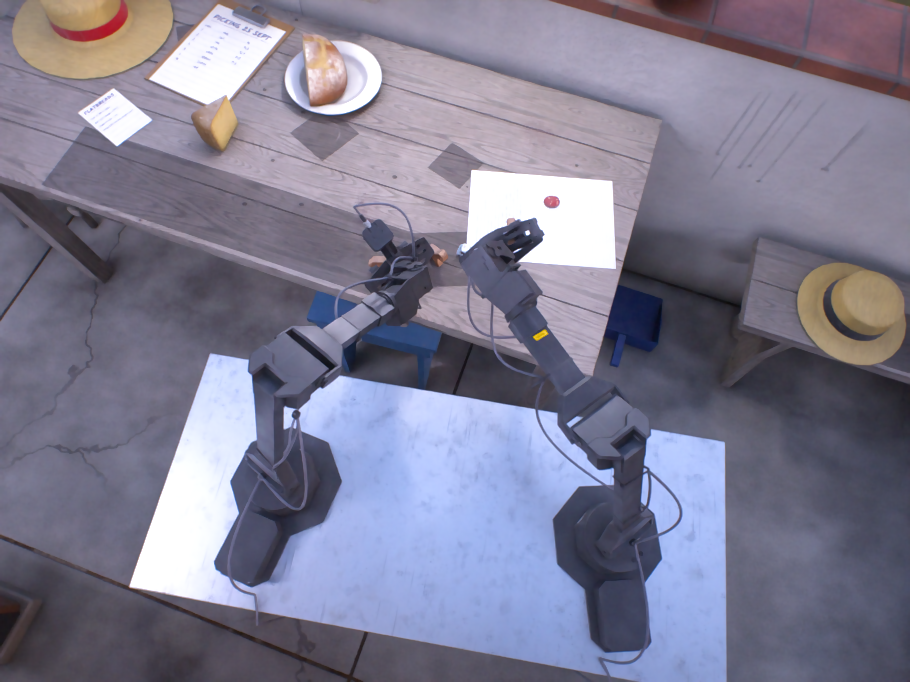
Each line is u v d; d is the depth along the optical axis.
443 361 2.005
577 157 1.416
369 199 1.350
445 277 1.283
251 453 1.011
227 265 2.112
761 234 1.757
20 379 1.930
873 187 1.472
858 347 1.569
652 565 1.130
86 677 1.624
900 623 1.747
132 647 1.655
